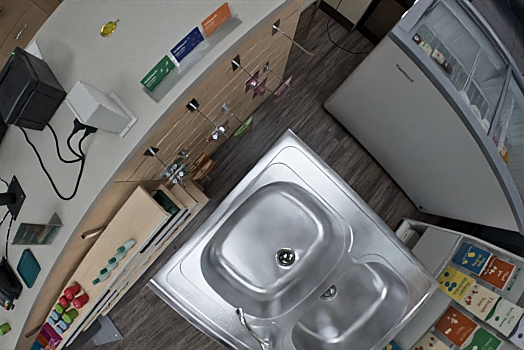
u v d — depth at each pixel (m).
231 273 0.712
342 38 1.423
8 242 0.480
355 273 0.710
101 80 0.491
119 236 0.661
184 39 0.435
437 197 1.024
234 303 0.608
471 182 0.703
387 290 0.692
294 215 0.720
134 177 0.624
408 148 0.959
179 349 1.359
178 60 0.469
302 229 0.718
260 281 0.714
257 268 0.716
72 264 0.641
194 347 1.359
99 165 0.483
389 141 1.058
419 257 0.976
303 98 1.410
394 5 1.036
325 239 0.702
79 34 0.499
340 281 0.710
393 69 0.672
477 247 0.699
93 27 0.499
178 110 0.556
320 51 1.421
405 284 0.583
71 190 0.482
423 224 1.125
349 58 1.417
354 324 0.700
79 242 0.588
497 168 0.528
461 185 0.777
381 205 1.379
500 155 0.532
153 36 0.493
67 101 0.354
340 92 1.078
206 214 1.393
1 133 0.472
